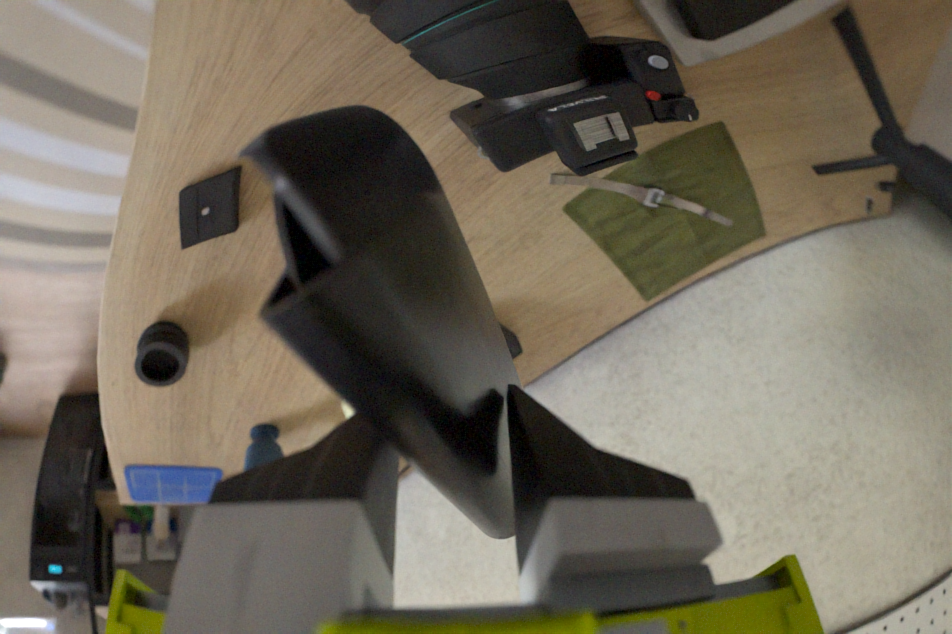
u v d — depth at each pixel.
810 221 0.191
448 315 0.069
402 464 0.614
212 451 0.356
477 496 0.102
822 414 0.266
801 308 0.262
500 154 0.111
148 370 0.176
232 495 0.056
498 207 0.203
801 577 0.074
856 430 0.241
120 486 0.287
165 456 0.307
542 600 0.070
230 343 0.227
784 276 0.266
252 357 0.258
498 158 0.113
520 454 0.090
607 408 0.427
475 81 0.062
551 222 0.228
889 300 0.168
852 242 0.177
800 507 0.289
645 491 0.071
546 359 0.434
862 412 0.234
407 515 0.690
